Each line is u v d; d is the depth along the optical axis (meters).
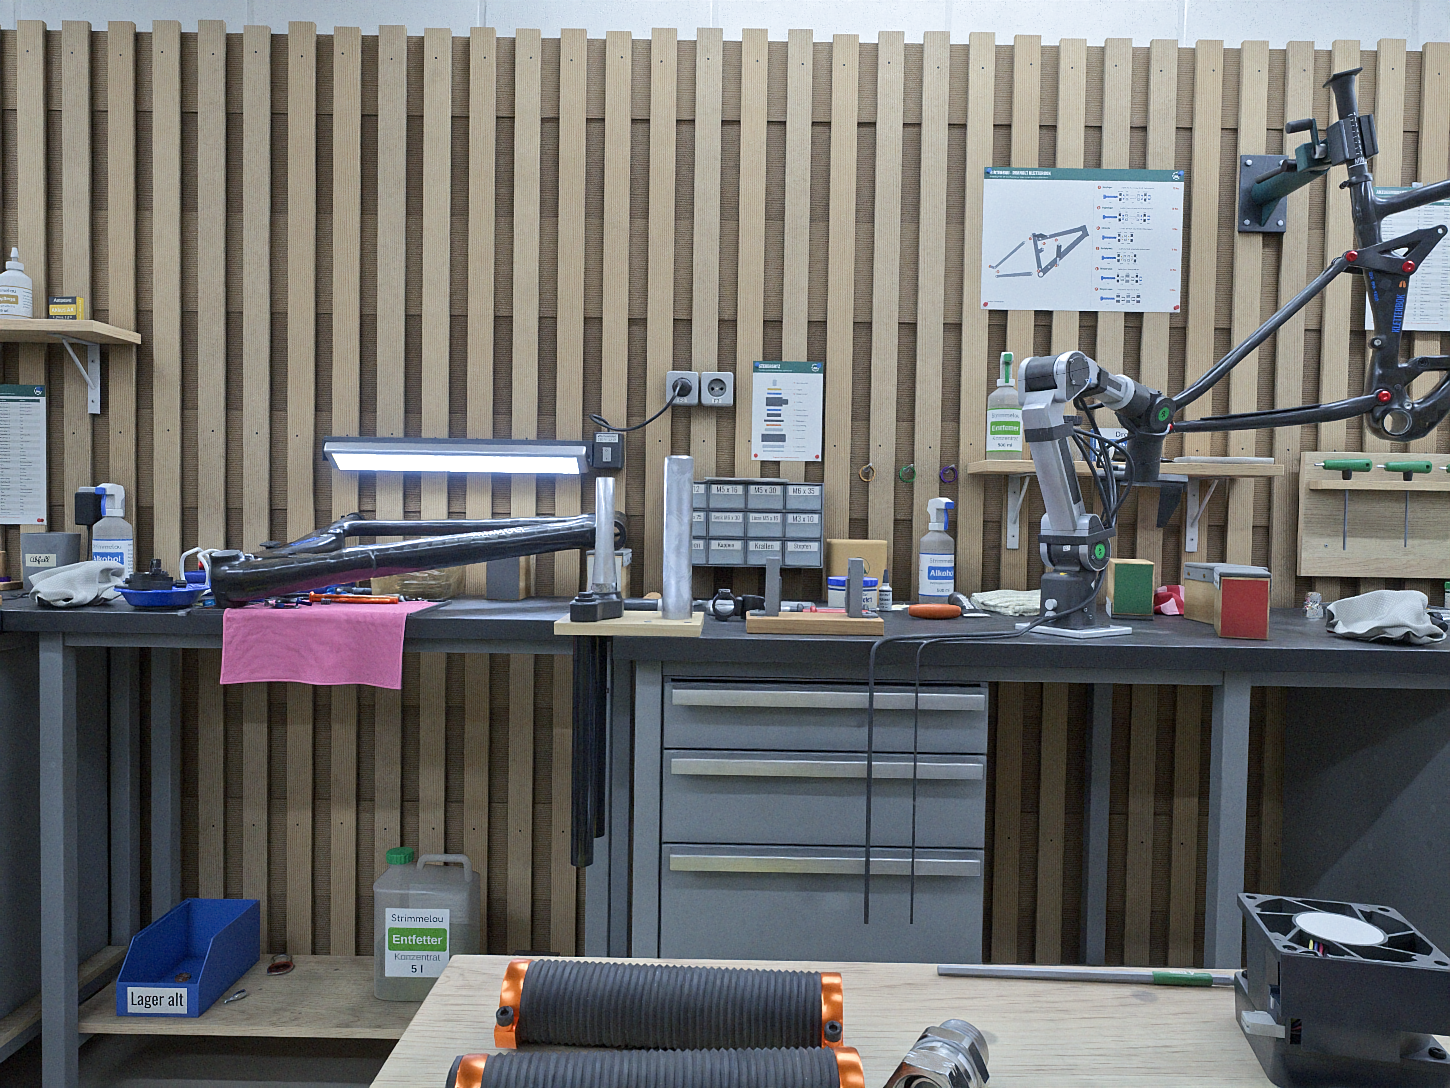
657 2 2.155
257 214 2.119
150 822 2.179
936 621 1.751
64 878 1.747
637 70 2.120
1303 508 2.092
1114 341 2.120
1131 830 2.155
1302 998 0.366
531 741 2.154
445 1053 0.387
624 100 2.107
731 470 2.148
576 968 0.396
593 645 1.503
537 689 2.165
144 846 2.181
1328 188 2.113
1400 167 2.104
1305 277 2.113
